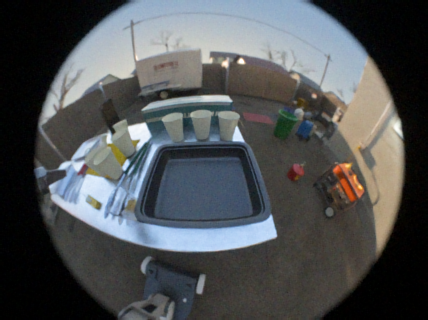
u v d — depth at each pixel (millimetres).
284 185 1322
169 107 426
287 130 1874
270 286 490
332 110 3215
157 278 425
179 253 745
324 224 855
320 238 740
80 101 1047
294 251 719
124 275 396
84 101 1219
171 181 304
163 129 510
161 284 403
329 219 884
